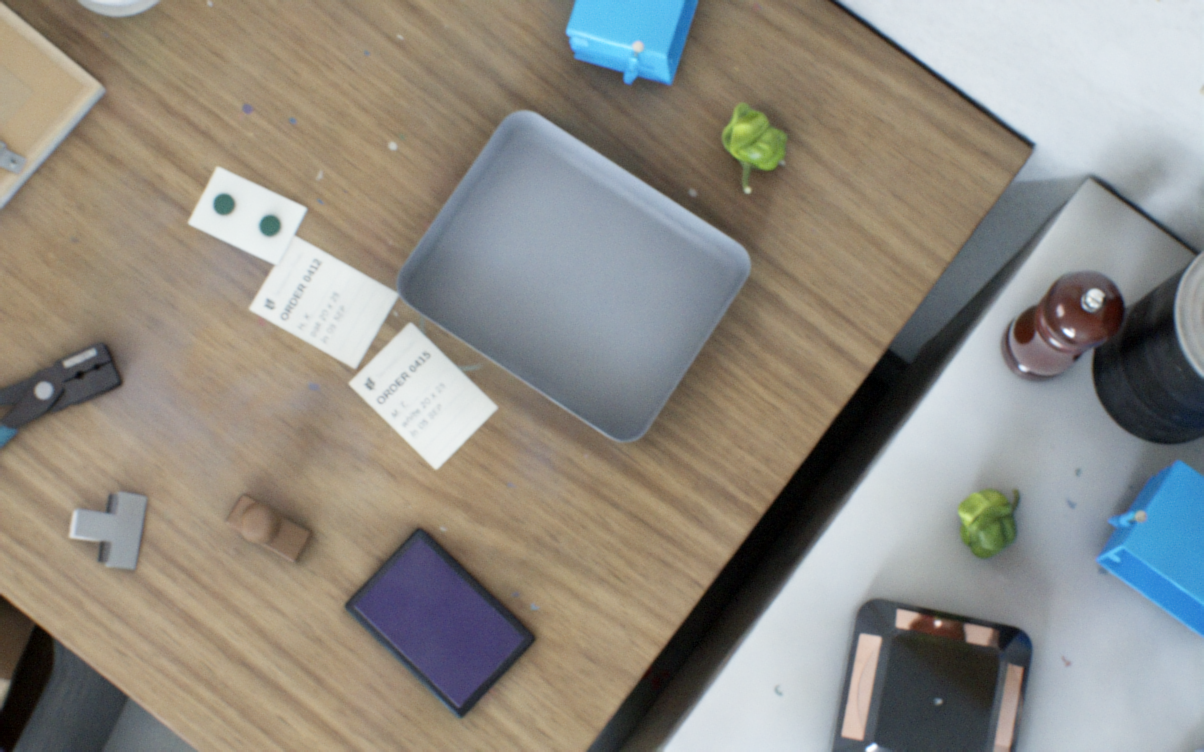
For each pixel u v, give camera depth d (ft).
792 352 4.723
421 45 4.828
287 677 4.591
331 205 4.764
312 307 4.723
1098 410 4.644
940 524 4.598
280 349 4.709
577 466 4.675
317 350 4.710
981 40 4.526
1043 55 4.380
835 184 4.787
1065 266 4.696
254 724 4.573
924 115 4.817
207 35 4.826
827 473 7.133
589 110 4.808
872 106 4.819
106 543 4.589
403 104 4.805
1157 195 4.612
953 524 4.598
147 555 4.630
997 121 4.863
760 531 7.549
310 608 4.616
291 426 4.681
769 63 4.832
